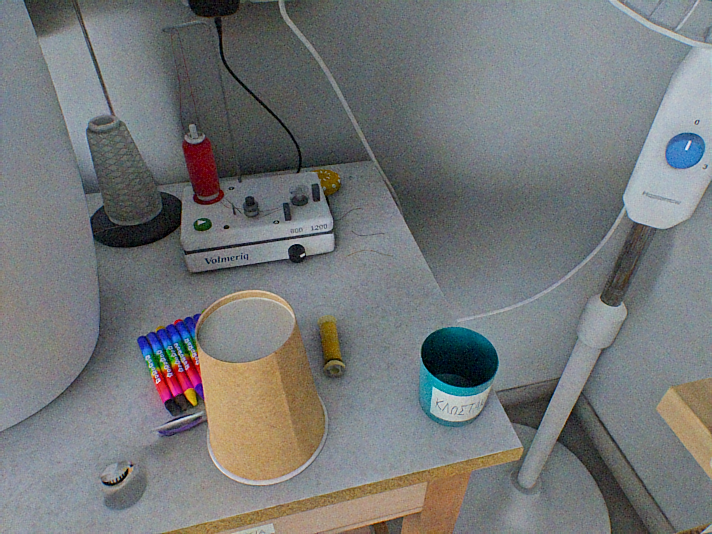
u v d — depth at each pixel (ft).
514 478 3.252
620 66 2.293
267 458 1.083
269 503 1.093
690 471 2.943
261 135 2.095
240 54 1.869
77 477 1.136
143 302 1.557
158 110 1.929
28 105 0.920
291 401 1.026
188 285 1.616
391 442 1.203
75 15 1.668
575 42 2.162
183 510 1.082
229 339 0.993
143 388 1.317
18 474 1.141
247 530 1.292
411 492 1.386
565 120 2.414
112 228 1.788
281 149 2.157
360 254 1.736
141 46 1.774
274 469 1.110
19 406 1.176
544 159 2.537
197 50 1.825
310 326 1.484
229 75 1.909
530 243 2.915
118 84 1.836
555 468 3.560
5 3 0.862
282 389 0.990
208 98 1.945
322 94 2.043
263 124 2.066
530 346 3.619
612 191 2.800
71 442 1.201
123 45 1.758
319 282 1.628
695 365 2.787
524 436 3.771
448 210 2.604
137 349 1.416
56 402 1.285
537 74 2.218
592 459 3.733
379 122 2.185
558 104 2.345
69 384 1.304
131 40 1.754
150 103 1.906
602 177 2.713
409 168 2.378
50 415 1.256
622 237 3.078
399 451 1.186
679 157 1.551
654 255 2.957
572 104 2.364
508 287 3.127
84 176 2.027
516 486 3.213
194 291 1.595
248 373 0.929
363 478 1.136
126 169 1.680
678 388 1.166
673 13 2.185
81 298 1.207
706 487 2.845
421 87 2.127
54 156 1.015
